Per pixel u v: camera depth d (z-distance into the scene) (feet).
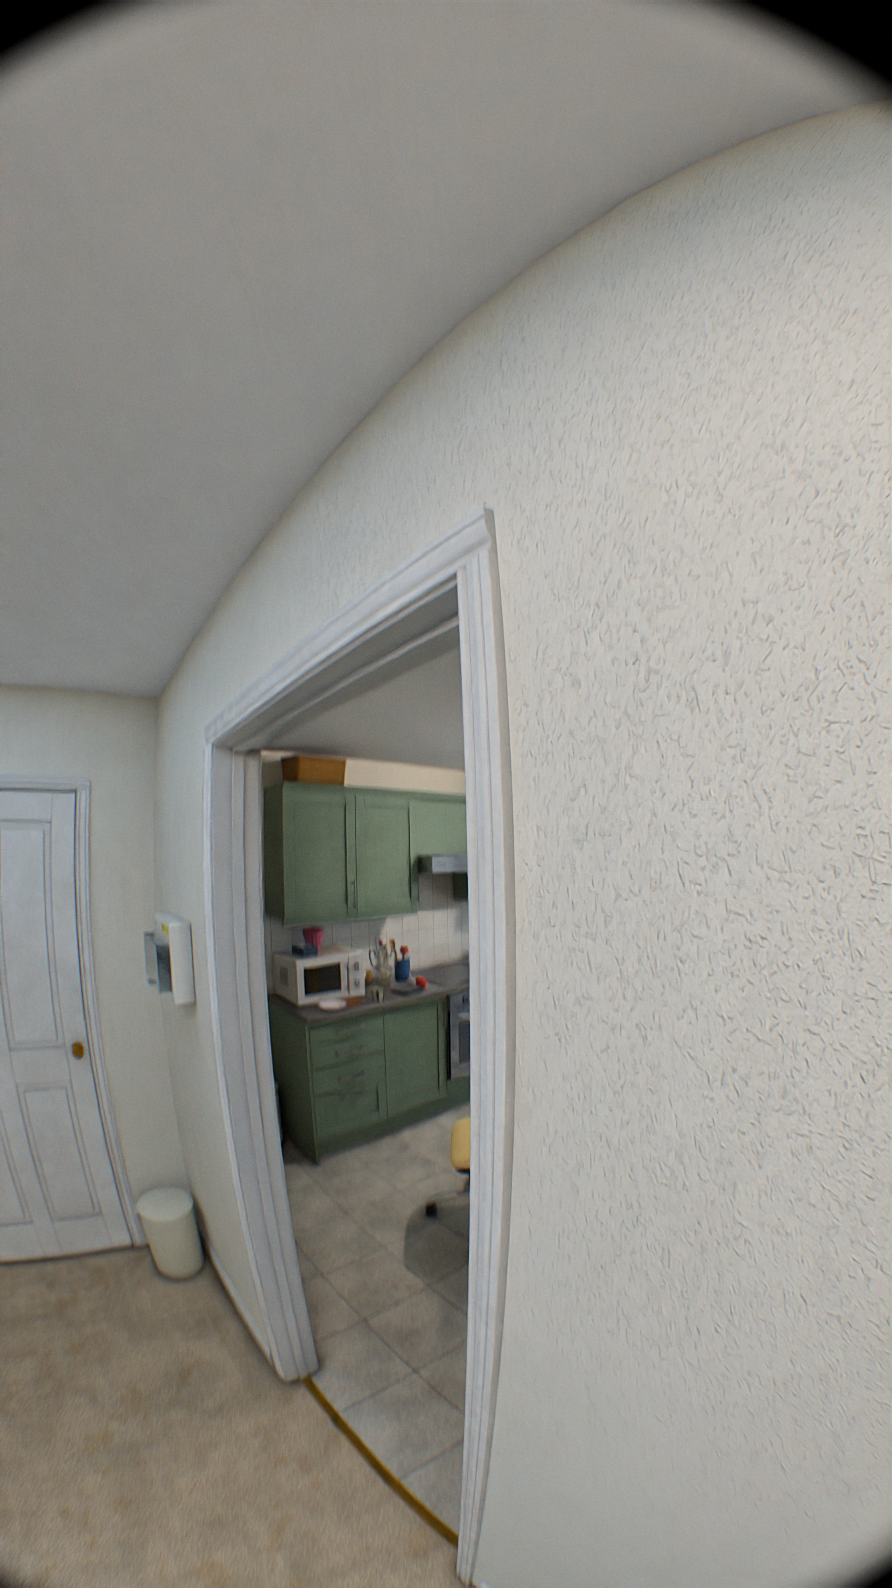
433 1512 1.896
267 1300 3.574
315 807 10.010
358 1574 1.161
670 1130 0.979
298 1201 7.232
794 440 0.722
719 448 0.869
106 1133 5.452
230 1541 1.298
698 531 0.946
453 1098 10.942
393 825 11.182
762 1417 0.554
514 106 0.542
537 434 1.304
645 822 1.091
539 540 1.322
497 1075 1.363
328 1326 4.474
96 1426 2.140
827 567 0.725
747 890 0.895
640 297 0.938
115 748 6.072
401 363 1.816
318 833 10.021
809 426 0.686
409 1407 3.252
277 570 2.937
